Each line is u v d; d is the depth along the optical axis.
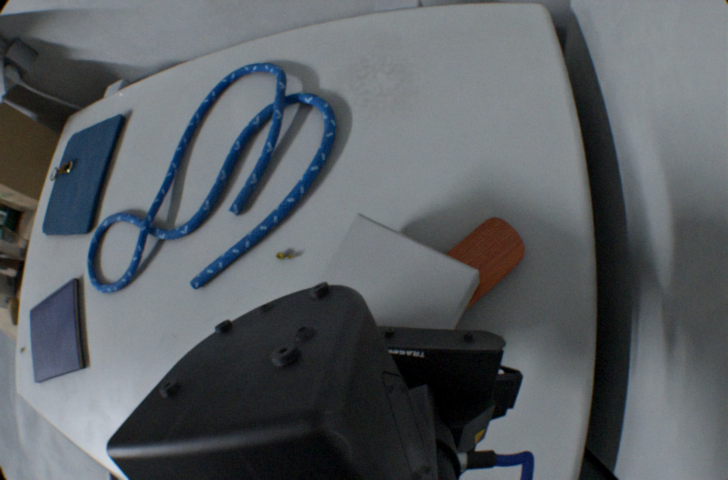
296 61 0.402
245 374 0.071
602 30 0.274
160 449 0.055
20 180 0.578
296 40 0.414
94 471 1.367
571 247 0.265
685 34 0.131
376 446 0.057
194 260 0.367
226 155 0.392
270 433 0.051
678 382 0.161
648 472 0.166
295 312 0.097
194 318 0.349
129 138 0.472
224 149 0.396
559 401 0.238
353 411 0.056
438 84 0.338
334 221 0.330
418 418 0.090
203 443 0.053
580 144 0.286
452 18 0.357
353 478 0.051
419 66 0.350
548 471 0.223
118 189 0.447
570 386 0.238
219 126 0.409
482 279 0.272
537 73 0.311
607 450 0.258
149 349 0.358
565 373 0.242
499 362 0.176
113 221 0.422
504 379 0.193
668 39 0.153
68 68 0.572
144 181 0.430
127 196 0.435
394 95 0.348
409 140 0.330
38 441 1.586
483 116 0.316
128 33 0.511
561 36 0.477
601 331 0.345
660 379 0.187
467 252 0.281
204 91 0.440
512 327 0.264
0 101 0.452
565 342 0.249
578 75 0.399
